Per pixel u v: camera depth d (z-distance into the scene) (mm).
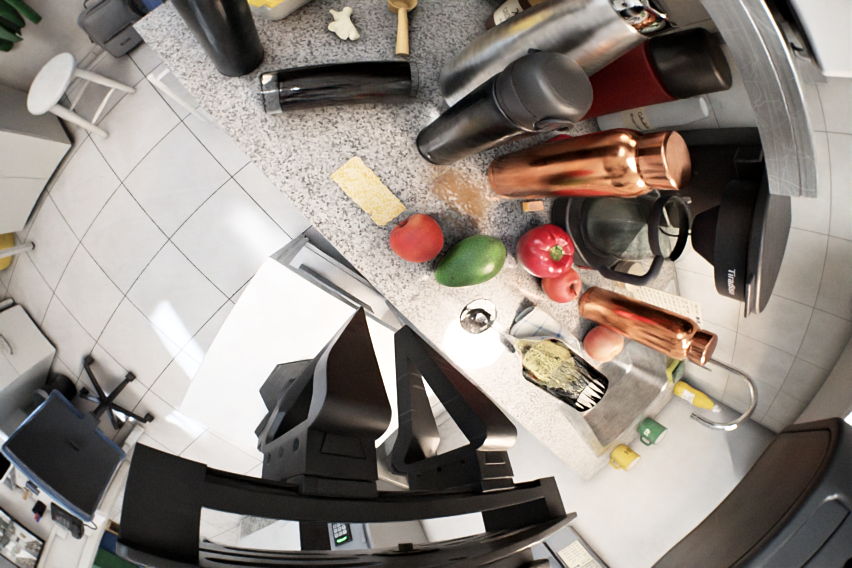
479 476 84
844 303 170
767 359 434
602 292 488
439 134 282
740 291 202
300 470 54
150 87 704
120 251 896
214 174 965
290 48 259
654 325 367
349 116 317
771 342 404
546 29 155
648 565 445
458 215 401
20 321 610
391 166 354
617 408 888
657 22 92
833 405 135
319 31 260
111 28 351
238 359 521
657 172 172
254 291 497
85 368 865
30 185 472
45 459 315
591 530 693
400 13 258
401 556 55
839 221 139
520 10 239
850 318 158
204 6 105
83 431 564
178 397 1165
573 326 537
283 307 522
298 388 98
